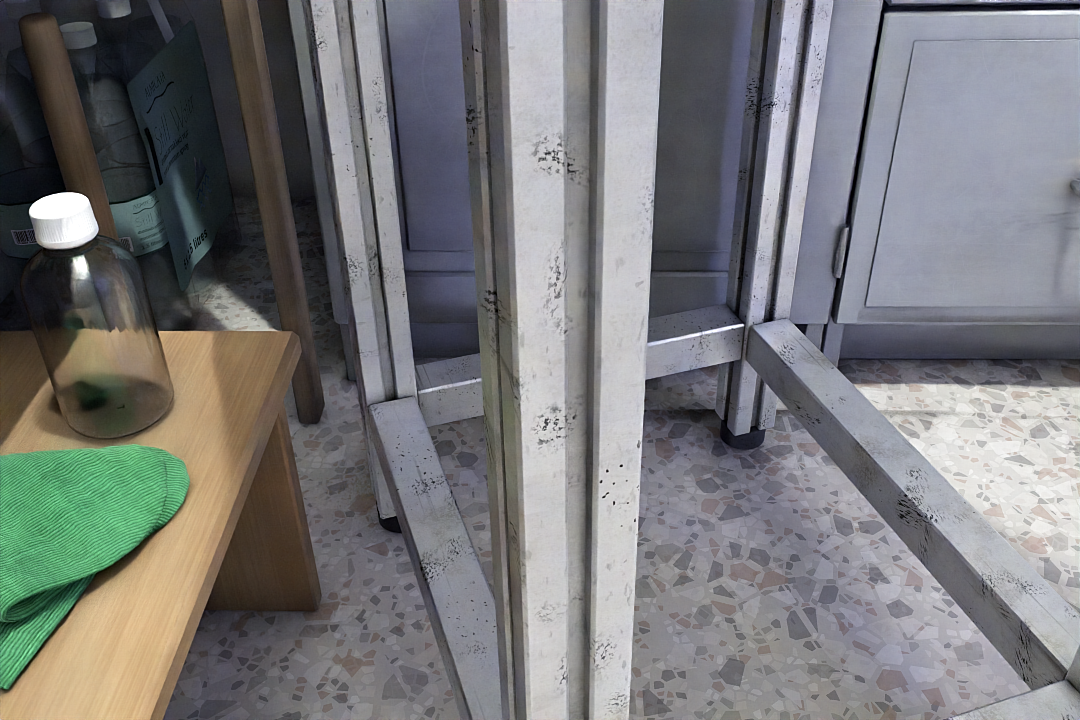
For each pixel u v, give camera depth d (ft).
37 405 2.044
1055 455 3.051
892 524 2.335
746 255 2.745
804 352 2.713
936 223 2.948
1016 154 2.823
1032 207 2.910
